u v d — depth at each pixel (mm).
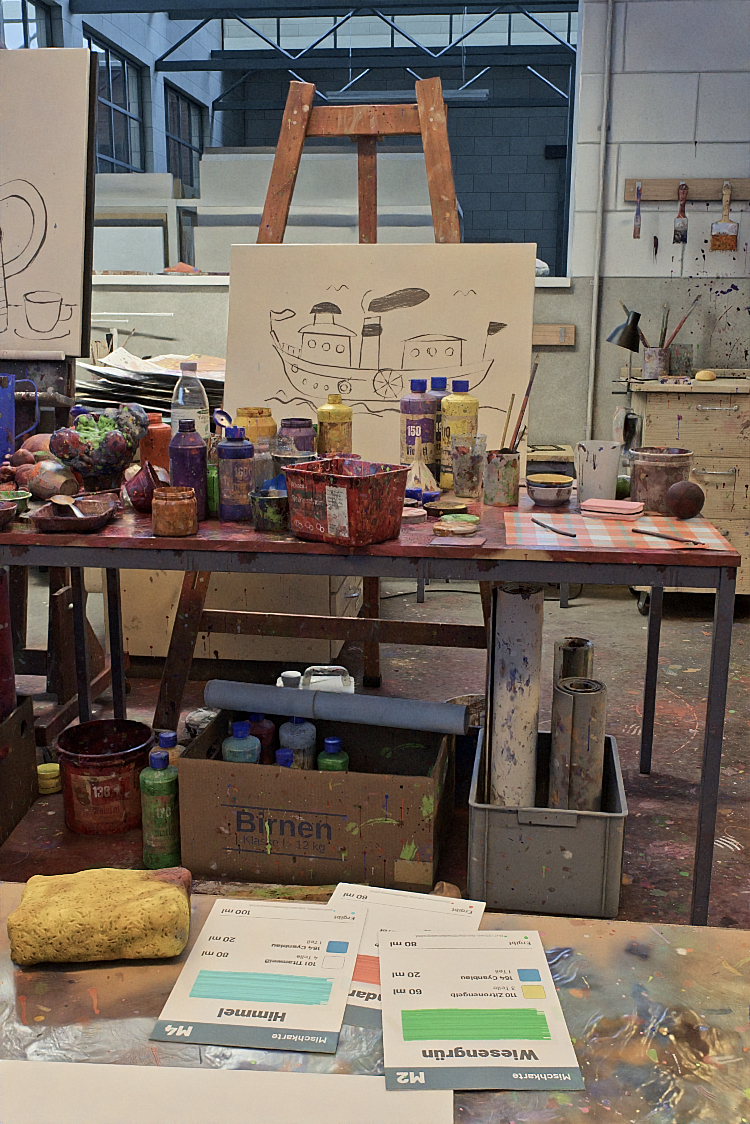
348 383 2793
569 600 4339
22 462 2210
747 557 3956
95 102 2824
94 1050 594
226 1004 632
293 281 2819
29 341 2819
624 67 4079
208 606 3296
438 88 2775
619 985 654
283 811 2154
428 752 2483
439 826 2221
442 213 2773
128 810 2392
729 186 4057
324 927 711
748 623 4040
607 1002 638
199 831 2199
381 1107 551
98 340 4277
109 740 2539
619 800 2097
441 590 4457
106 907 667
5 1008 629
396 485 1882
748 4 3984
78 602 2773
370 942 696
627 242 4216
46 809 2505
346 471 2005
